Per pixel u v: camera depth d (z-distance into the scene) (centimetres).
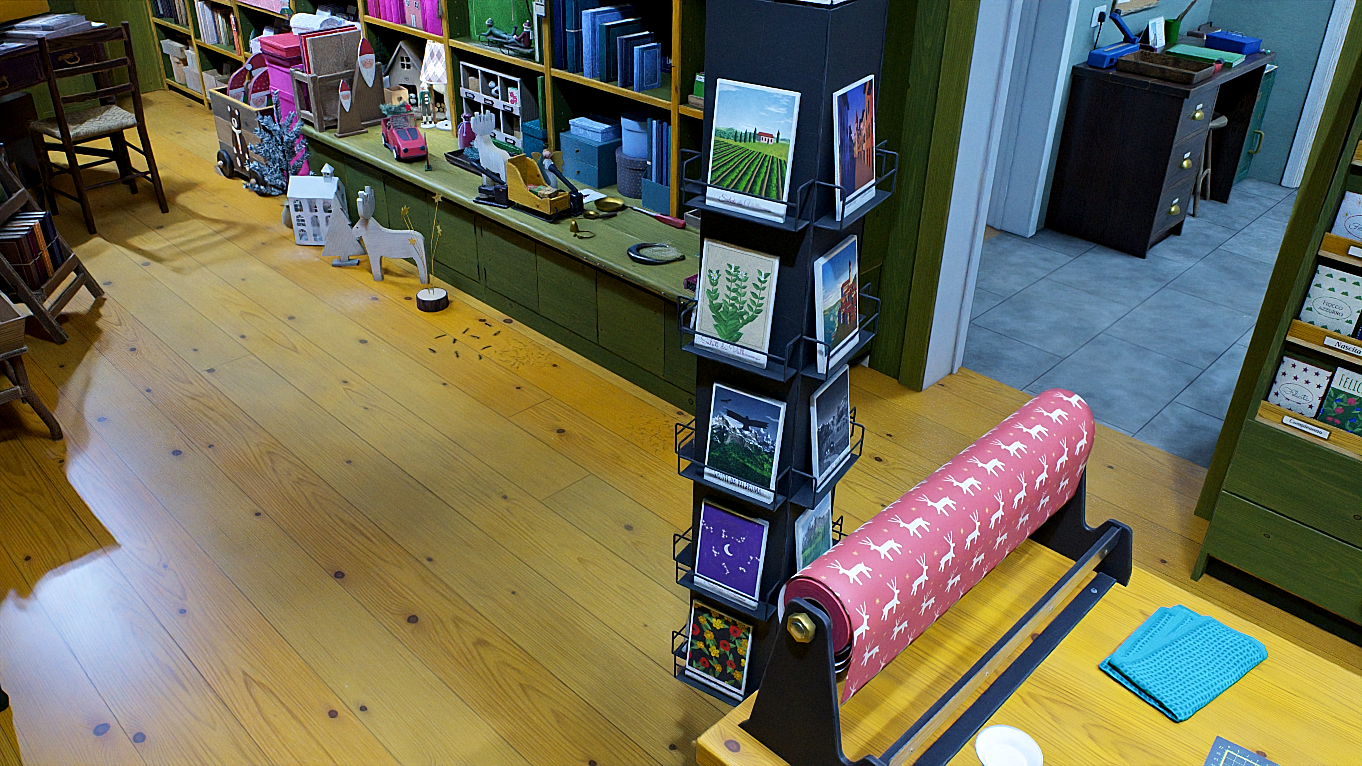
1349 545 239.2
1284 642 124.2
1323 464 237.2
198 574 267.4
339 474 306.8
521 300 385.6
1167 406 348.1
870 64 122.0
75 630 248.7
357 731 224.8
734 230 127.9
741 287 129.7
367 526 286.1
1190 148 447.3
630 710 231.7
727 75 119.3
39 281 368.3
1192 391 357.0
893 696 116.5
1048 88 441.4
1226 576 270.2
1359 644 250.6
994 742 95.5
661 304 328.8
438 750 221.0
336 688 235.3
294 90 451.4
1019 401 349.3
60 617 252.3
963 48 296.5
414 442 322.1
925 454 321.2
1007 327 396.1
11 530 280.7
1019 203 470.6
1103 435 332.0
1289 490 245.0
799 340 129.6
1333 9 498.8
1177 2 505.1
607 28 357.9
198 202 495.7
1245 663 119.0
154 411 334.6
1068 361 373.9
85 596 259.1
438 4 416.2
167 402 339.5
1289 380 240.7
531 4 400.4
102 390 345.2
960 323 354.6
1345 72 230.7
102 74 487.4
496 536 283.5
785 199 119.7
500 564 273.6
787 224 120.5
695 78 341.7
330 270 430.4
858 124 121.5
